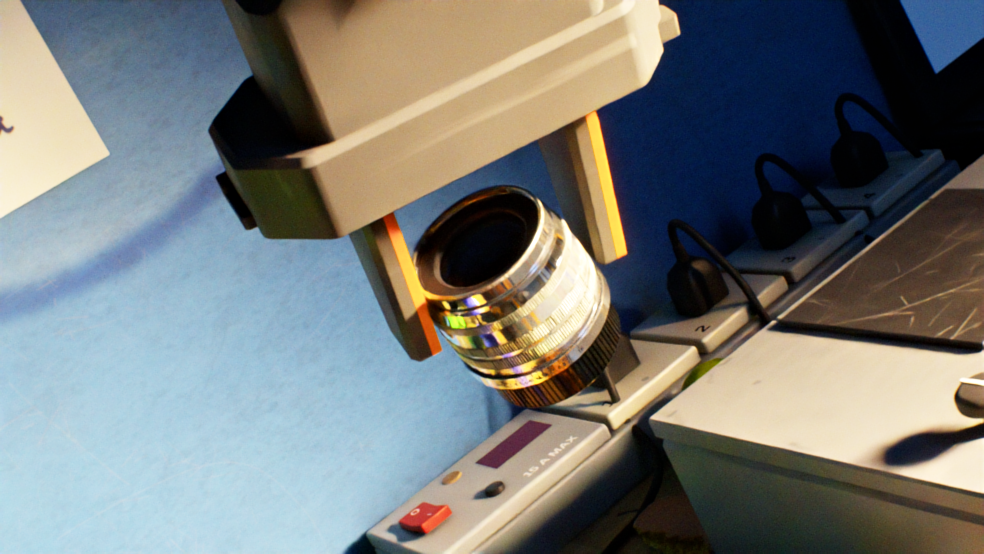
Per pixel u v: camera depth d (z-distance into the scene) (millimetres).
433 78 365
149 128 915
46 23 881
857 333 745
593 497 956
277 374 962
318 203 366
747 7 1158
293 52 346
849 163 1118
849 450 652
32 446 882
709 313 1041
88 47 894
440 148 372
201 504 937
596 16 376
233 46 941
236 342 947
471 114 371
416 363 1014
